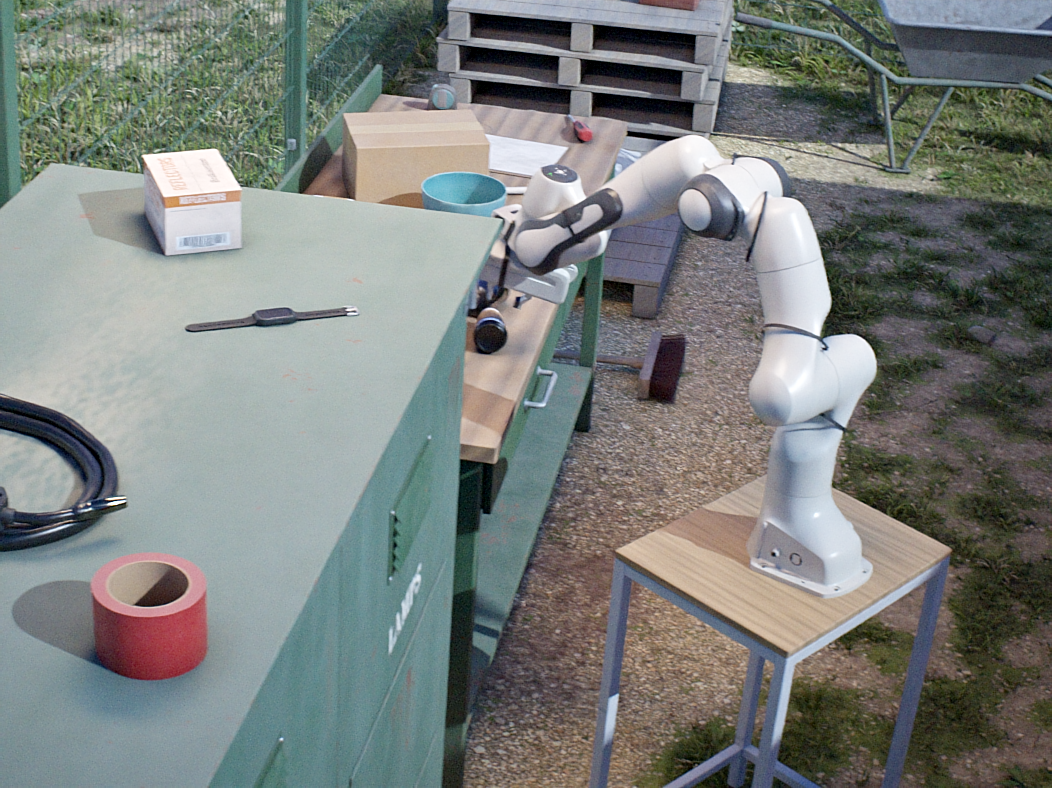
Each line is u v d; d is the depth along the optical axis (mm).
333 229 2735
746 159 3076
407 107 4849
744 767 3653
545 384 4913
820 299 2953
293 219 2765
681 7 6946
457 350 2781
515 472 4497
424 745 2944
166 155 2742
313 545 1970
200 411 2230
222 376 2313
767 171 3049
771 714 2917
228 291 2536
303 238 2703
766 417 2936
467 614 3439
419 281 2580
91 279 2559
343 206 2814
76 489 2057
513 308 3782
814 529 3023
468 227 2753
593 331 4966
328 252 2661
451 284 2573
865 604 2979
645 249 5894
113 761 1626
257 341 2403
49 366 2323
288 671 2009
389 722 2623
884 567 3078
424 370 2342
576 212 3214
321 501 2052
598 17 6829
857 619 2979
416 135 4215
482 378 3505
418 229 2742
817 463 3003
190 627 1740
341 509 2037
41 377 2295
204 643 1773
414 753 2862
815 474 3011
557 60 7183
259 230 2726
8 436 2159
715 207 2968
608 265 5778
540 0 7003
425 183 4072
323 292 2541
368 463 2130
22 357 2342
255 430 2192
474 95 7156
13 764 1614
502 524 4281
